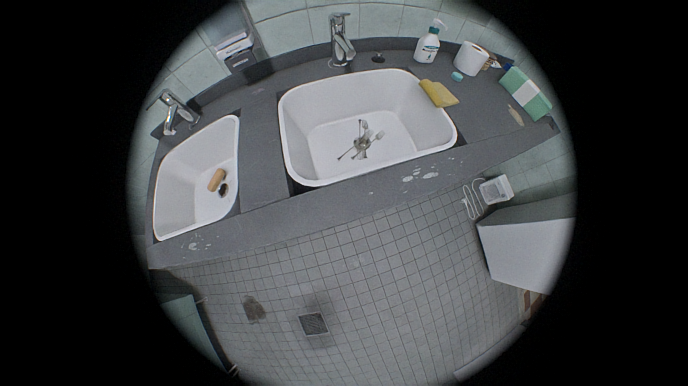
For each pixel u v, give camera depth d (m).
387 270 0.963
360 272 0.963
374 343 0.792
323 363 0.728
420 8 0.252
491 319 0.767
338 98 0.406
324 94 0.379
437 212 1.075
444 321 0.818
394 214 1.077
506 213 0.838
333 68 0.358
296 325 0.835
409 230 1.042
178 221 0.318
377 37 0.346
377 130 0.475
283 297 0.900
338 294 0.917
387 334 0.813
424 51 0.332
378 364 0.723
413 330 0.813
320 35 0.309
